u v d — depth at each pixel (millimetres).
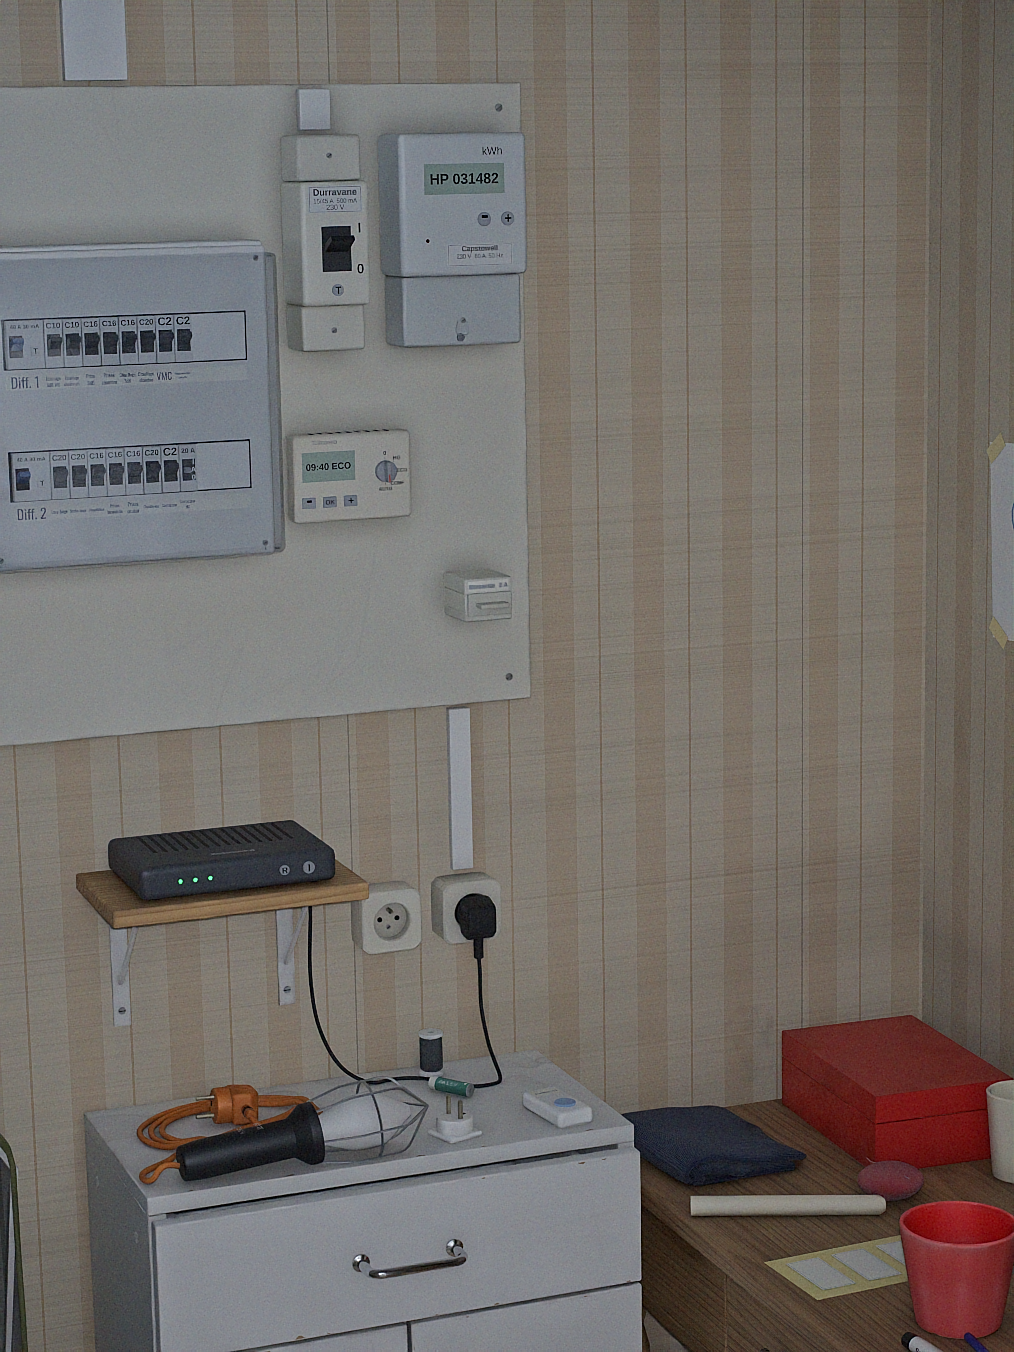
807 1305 2595
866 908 3203
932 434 3119
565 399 2964
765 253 3021
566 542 2992
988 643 3044
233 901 2746
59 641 2792
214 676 2857
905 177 3067
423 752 2972
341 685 2909
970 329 3025
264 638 2870
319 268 2754
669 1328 2941
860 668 3148
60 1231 2912
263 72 2789
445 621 2939
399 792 2969
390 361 2870
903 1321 2556
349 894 2789
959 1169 2933
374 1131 2720
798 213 3028
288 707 2891
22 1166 2885
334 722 2930
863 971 3215
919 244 3087
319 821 2942
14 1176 2799
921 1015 3254
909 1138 2926
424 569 2921
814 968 3191
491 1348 2782
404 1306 2739
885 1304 2595
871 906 3205
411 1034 3021
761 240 3017
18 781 2817
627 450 3000
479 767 2998
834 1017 3211
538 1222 2778
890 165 3058
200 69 2765
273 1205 2680
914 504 3139
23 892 2838
